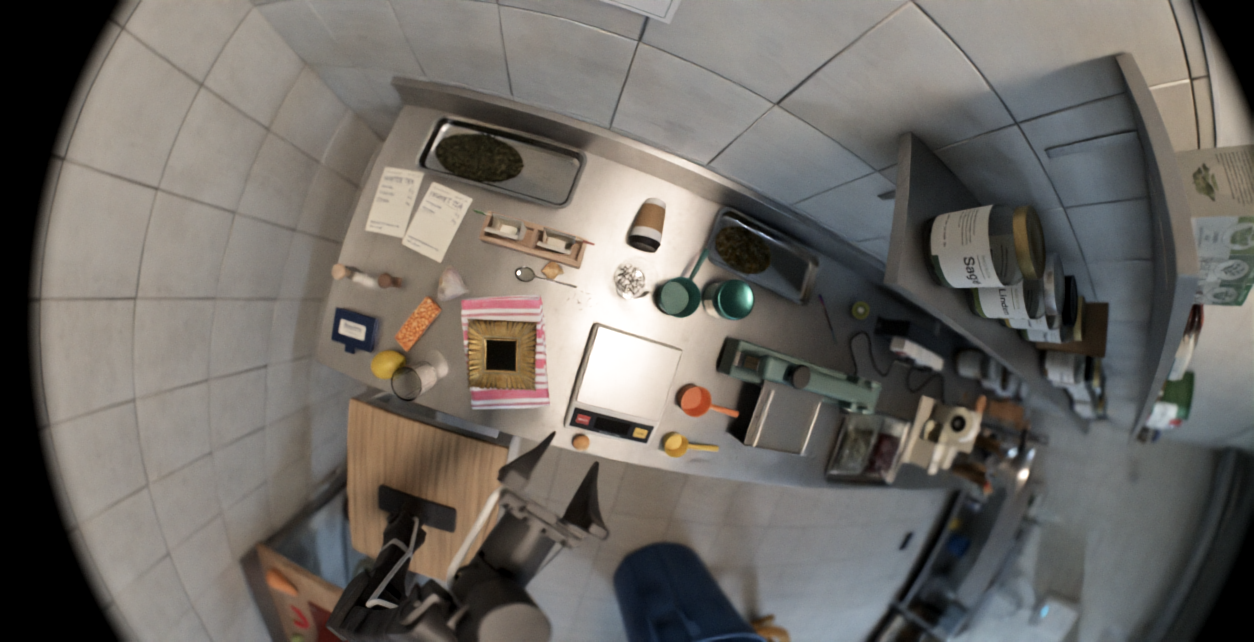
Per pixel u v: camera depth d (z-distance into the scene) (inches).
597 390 27.46
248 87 11.01
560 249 24.16
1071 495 59.49
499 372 25.76
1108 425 52.39
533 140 25.97
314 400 35.45
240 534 16.44
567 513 13.77
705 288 31.27
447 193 25.21
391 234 24.08
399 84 19.91
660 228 27.82
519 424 27.65
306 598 20.20
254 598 14.57
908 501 92.03
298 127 19.52
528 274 27.38
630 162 28.00
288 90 15.76
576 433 28.91
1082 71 4.21
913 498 92.76
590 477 14.47
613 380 27.75
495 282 26.76
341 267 20.14
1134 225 7.12
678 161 26.10
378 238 23.80
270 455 24.93
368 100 24.04
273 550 20.43
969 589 69.51
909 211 13.59
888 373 38.02
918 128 13.33
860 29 9.49
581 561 64.94
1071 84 5.12
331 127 24.50
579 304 28.58
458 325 26.10
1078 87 4.93
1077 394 23.52
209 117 8.46
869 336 36.77
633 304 29.71
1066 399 25.18
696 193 30.55
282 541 22.80
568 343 28.48
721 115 19.25
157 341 8.19
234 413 18.66
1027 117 8.28
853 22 9.31
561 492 63.51
